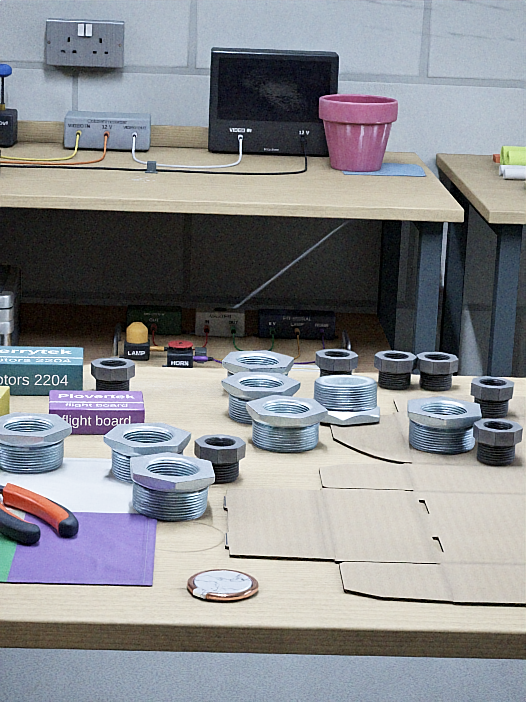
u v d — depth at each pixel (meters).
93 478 1.425
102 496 1.383
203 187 2.893
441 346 3.453
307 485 1.434
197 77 3.363
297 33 3.347
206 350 2.987
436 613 1.184
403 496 1.408
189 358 2.911
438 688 2.818
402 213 2.783
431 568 1.256
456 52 3.367
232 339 3.141
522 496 1.419
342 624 1.160
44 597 1.184
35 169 3.008
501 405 1.629
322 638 1.158
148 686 2.782
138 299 3.472
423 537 1.318
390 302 3.419
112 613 1.162
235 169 3.100
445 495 1.414
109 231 3.434
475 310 3.502
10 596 1.183
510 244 2.835
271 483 1.435
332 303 3.488
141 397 1.580
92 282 3.459
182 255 3.452
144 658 2.884
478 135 3.410
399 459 1.501
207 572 1.224
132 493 1.358
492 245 3.467
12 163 3.064
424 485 1.436
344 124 3.087
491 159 3.356
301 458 1.503
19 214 3.419
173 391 1.691
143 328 2.966
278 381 1.623
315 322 3.154
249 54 3.234
